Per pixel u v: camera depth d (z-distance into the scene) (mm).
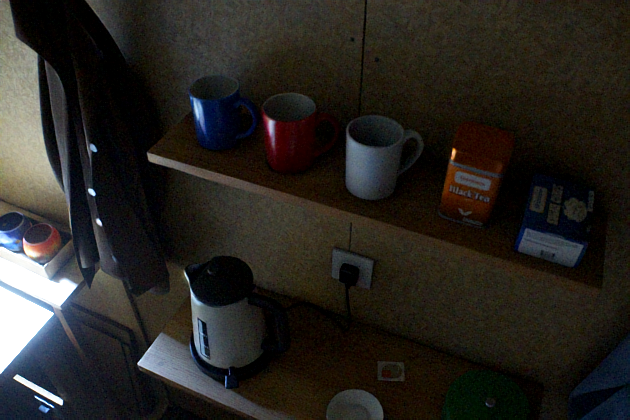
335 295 1189
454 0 678
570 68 671
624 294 863
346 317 1226
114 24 942
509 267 718
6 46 1106
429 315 1104
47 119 963
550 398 1117
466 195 725
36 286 1346
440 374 1122
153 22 904
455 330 1101
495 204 736
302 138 790
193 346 1148
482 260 730
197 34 884
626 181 736
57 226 1500
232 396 1087
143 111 1017
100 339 1801
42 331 1265
